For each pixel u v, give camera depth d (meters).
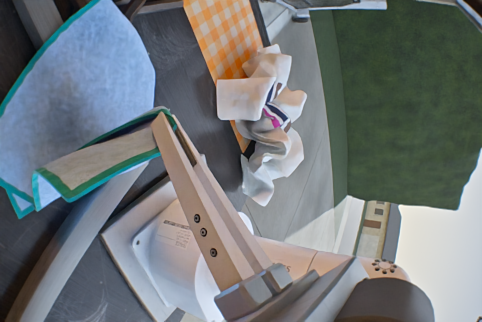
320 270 0.225
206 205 0.107
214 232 0.101
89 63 0.185
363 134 6.918
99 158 0.121
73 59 0.173
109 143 0.138
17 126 0.156
